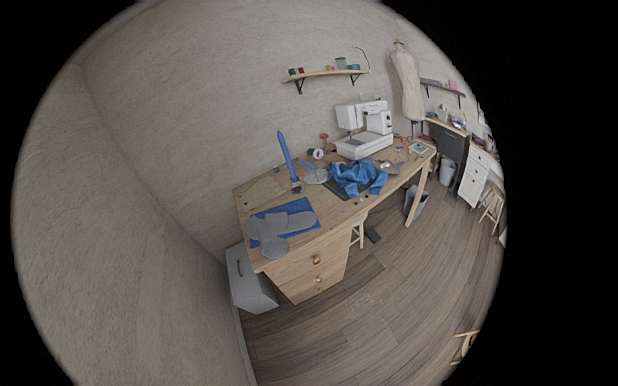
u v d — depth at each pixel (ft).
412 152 1.520
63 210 0.575
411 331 1.241
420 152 1.364
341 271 2.411
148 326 1.123
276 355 2.299
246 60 1.547
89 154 1.030
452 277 1.131
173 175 2.481
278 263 1.571
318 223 1.483
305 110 2.347
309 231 1.478
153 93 1.462
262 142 2.590
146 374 0.602
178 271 2.312
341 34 1.083
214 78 1.654
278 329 2.761
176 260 2.418
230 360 1.931
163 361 0.928
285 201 1.985
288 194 2.070
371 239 3.247
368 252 3.099
